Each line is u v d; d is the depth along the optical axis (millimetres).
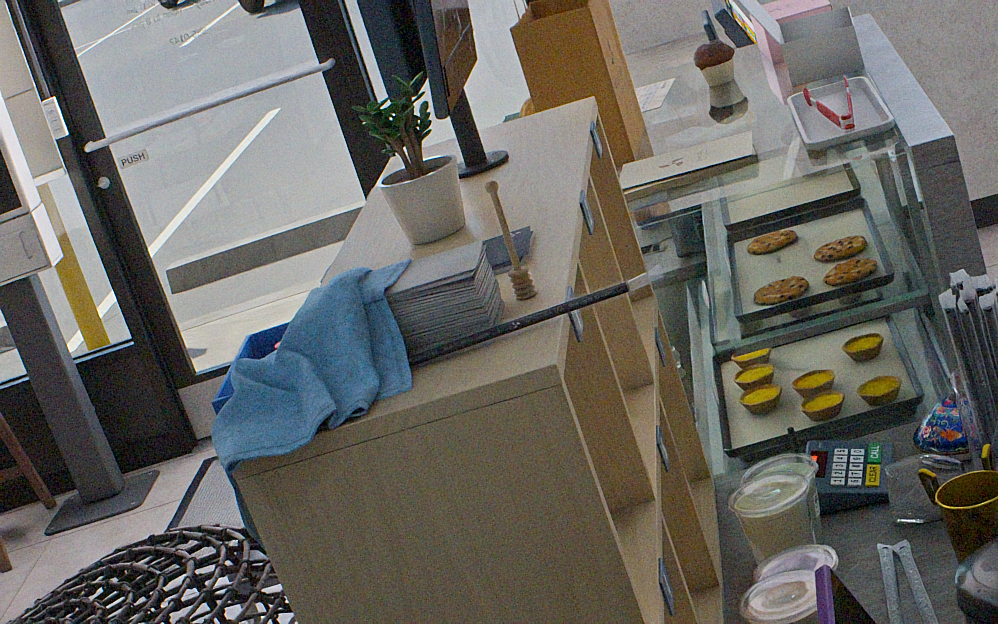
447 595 1457
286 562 1428
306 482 1401
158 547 2382
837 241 2742
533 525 1440
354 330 1442
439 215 1814
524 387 1391
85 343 7690
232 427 1423
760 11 2941
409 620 1463
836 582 1751
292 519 1413
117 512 5758
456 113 2047
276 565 1428
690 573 2205
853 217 2866
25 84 5496
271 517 1410
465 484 1419
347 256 1873
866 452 2442
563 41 2644
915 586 2106
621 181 2547
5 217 5421
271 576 2631
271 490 1400
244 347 3000
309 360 1447
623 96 2785
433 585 1452
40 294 5615
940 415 2416
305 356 1462
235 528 2456
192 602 2238
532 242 1719
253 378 1470
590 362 1733
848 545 2267
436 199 1805
